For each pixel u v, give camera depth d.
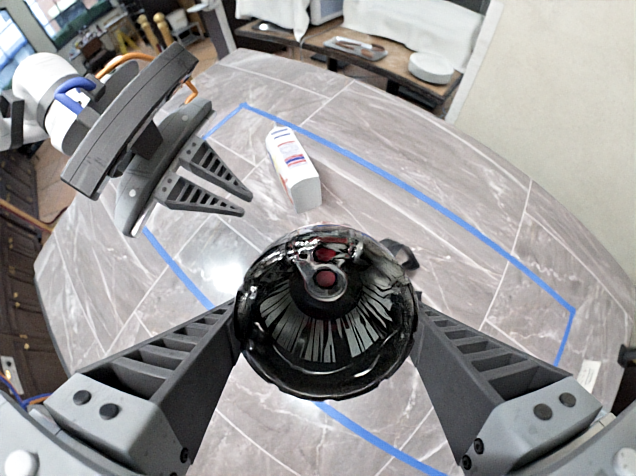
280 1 0.783
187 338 0.059
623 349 0.309
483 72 0.494
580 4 0.157
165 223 0.560
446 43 0.725
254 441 0.373
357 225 0.522
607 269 0.415
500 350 0.050
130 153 0.160
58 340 0.453
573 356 0.357
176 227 0.553
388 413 0.381
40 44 1.599
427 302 0.452
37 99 0.111
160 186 0.176
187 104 0.186
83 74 2.766
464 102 0.619
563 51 0.277
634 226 0.350
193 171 0.202
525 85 0.427
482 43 0.426
